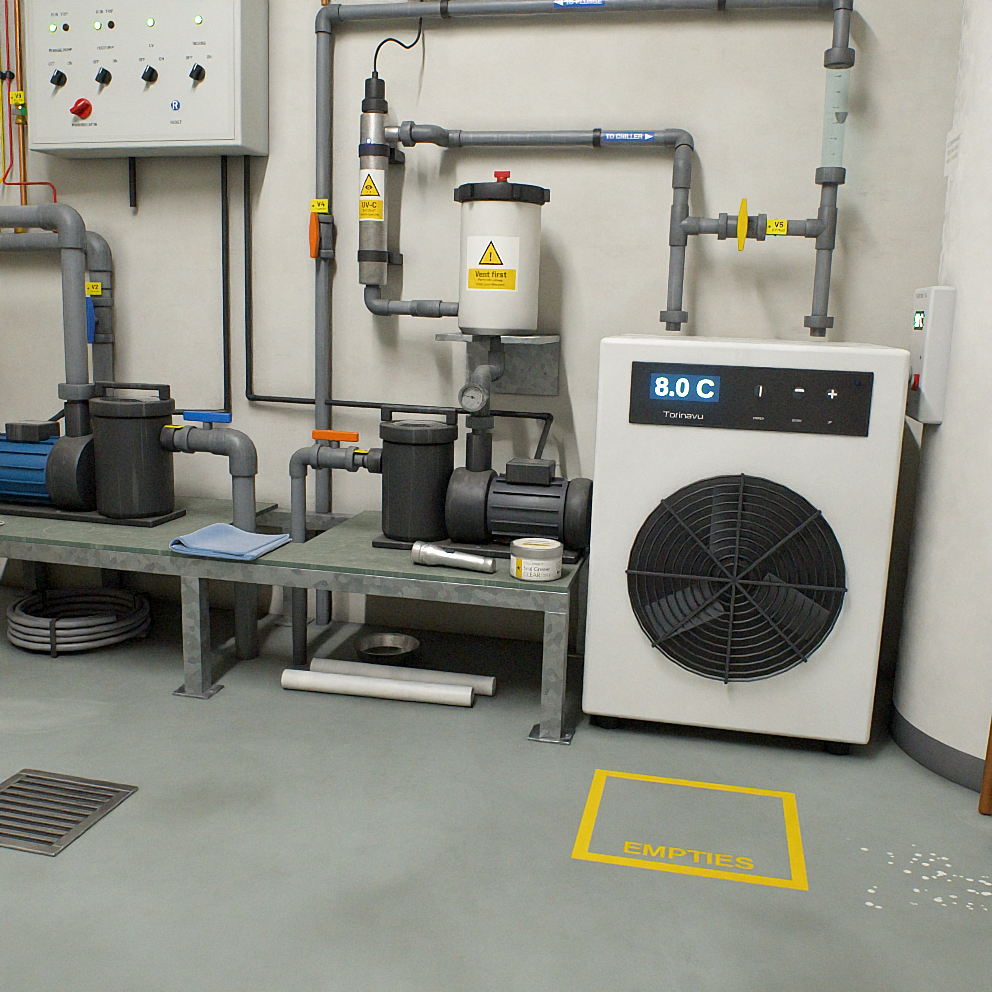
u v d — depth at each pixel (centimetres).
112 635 223.8
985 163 160.3
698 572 178.6
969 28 164.8
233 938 123.5
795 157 209.1
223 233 237.6
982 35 160.3
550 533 197.7
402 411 204.9
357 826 151.9
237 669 215.7
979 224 162.1
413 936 125.3
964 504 167.3
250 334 241.1
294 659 219.8
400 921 128.4
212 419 214.5
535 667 223.0
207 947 121.5
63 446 218.4
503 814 157.1
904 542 217.8
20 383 260.4
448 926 127.7
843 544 172.3
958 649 169.7
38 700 194.8
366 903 132.1
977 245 162.7
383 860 142.7
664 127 213.9
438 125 224.5
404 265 231.9
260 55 225.8
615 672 185.5
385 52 224.2
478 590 183.3
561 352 227.3
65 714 188.7
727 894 136.6
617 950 123.8
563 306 225.4
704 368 171.9
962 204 166.6
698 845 149.4
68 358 218.2
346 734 184.8
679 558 178.9
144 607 234.8
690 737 188.1
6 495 226.1
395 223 230.6
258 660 221.6
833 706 177.5
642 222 218.4
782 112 208.1
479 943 124.4
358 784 165.5
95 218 247.3
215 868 139.0
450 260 229.3
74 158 244.1
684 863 144.3
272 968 118.1
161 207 242.8
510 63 218.6
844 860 146.0
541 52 216.7
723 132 211.4
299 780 166.1
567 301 225.0
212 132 220.8
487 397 196.3
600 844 148.9
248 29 219.2
